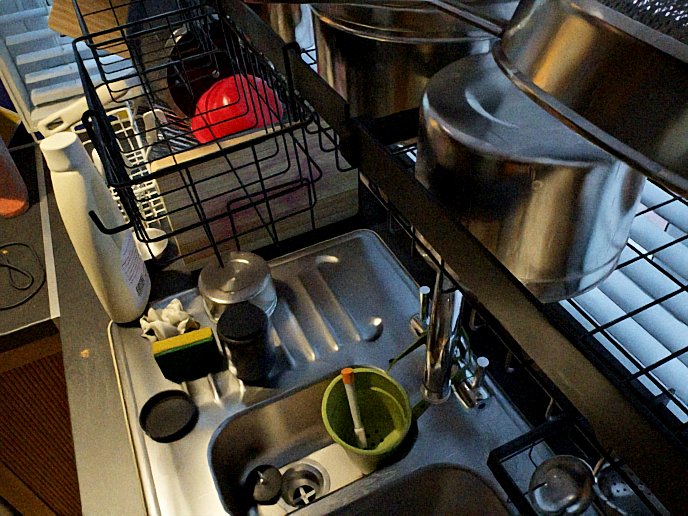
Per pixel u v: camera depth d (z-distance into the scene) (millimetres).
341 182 966
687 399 582
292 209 957
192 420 743
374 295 896
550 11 185
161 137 1153
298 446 831
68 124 986
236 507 738
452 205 252
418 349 814
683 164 154
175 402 767
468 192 240
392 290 902
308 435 837
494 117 241
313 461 818
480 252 216
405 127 310
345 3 275
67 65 1304
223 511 656
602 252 254
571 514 477
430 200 241
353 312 880
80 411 769
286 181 911
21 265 998
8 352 919
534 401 743
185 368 804
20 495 1153
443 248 245
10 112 1243
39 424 1057
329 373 792
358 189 1050
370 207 1066
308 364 813
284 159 880
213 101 931
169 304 871
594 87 168
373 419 824
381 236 1003
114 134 517
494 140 225
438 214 238
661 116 155
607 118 166
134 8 987
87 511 666
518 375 775
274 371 808
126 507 668
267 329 751
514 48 204
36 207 1124
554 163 215
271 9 463
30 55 1249
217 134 943
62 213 744
